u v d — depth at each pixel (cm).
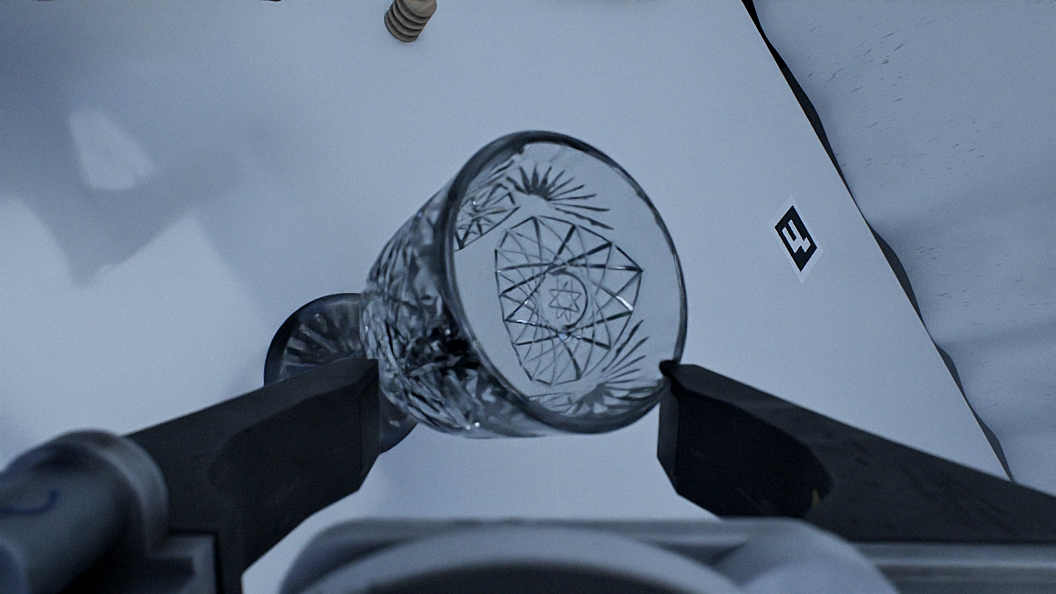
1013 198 53.4
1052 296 54.5
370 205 28.3
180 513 7.0
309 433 11.5
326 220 26.8
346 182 27.9
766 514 10.6
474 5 35.8
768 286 47.0
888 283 60.4
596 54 41.6
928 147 54.5
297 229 25.9
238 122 25.6
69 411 19.8
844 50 55.7
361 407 12.8
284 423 10.7
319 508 11.9
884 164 57.6
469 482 27.7
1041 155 49.5
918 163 55.6
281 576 22.2
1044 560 6.6
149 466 6.5
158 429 9.6
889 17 52.1
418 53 32.3
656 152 42.8
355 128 28.9
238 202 24.7
